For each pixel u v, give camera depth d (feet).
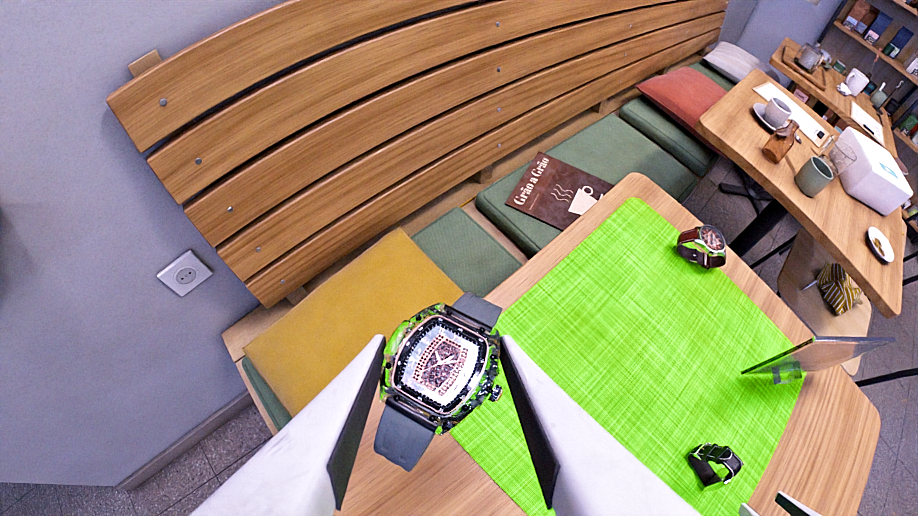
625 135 3.266
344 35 1.400
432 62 1.810
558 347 1.230
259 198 1.629
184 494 2.684
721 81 4.164
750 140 1.937
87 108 0.883
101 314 1.451
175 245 1.628
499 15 1.859
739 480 0.942
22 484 2.271
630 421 1.090
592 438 0.258
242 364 2.092
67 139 0.881
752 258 4.323
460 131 2.298
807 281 2.452
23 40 0.568
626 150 3.149
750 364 1.172
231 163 1.417
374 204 2.201
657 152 3.168
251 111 1.340
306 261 2.094
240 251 1.720
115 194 1.190
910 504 2.221
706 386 1.138
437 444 1.065
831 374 1.120
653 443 1.045
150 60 0.954
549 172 2.923
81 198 1.060
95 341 1.497
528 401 0.331
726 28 5.582
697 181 3.050
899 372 1.486
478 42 1.908
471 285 2.412
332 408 0.302
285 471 0.208
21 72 0.616
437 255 2.523
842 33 4.629
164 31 0.938
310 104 1.518
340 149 1.792
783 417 1.045
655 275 1.381
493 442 1.066
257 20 1.106
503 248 2.565
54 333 1.239
